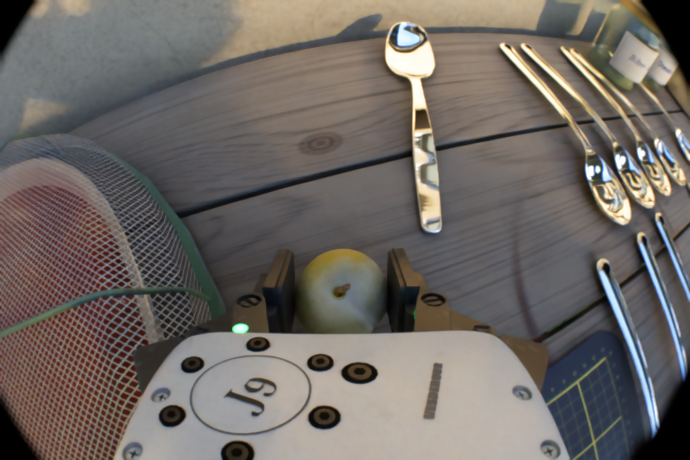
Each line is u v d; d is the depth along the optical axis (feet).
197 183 0.708
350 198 0.686
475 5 0.954
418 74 0.845
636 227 0.657
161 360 0.311
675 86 0.942
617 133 0.808
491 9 0.977
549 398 0.491
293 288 0.523
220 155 0.740
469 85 0.851
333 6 0.872
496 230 0.655
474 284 0.607
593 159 0.706
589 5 0.949
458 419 0.184
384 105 0.805
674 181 0.714
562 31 1.107
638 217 0.671
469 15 0.996
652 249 0.627
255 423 0.185
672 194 0.711
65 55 0.644
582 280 0.602
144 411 0.189
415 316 0.359
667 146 0.812
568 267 0.616
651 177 0.730
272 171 0.718
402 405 0.201
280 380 0.228
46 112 0.765
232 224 0.662
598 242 0.640
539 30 1.096
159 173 0.723
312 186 0.699
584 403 0.475
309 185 0.700
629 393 0.466
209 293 0.551
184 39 0.810
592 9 0.971
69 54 0.650
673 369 0.476
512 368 0.233
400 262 0.471
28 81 0.627
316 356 0.254
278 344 0.279
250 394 0.212
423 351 0.264
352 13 0.913
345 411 0.197
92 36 0.647
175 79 0.924
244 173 0.717
